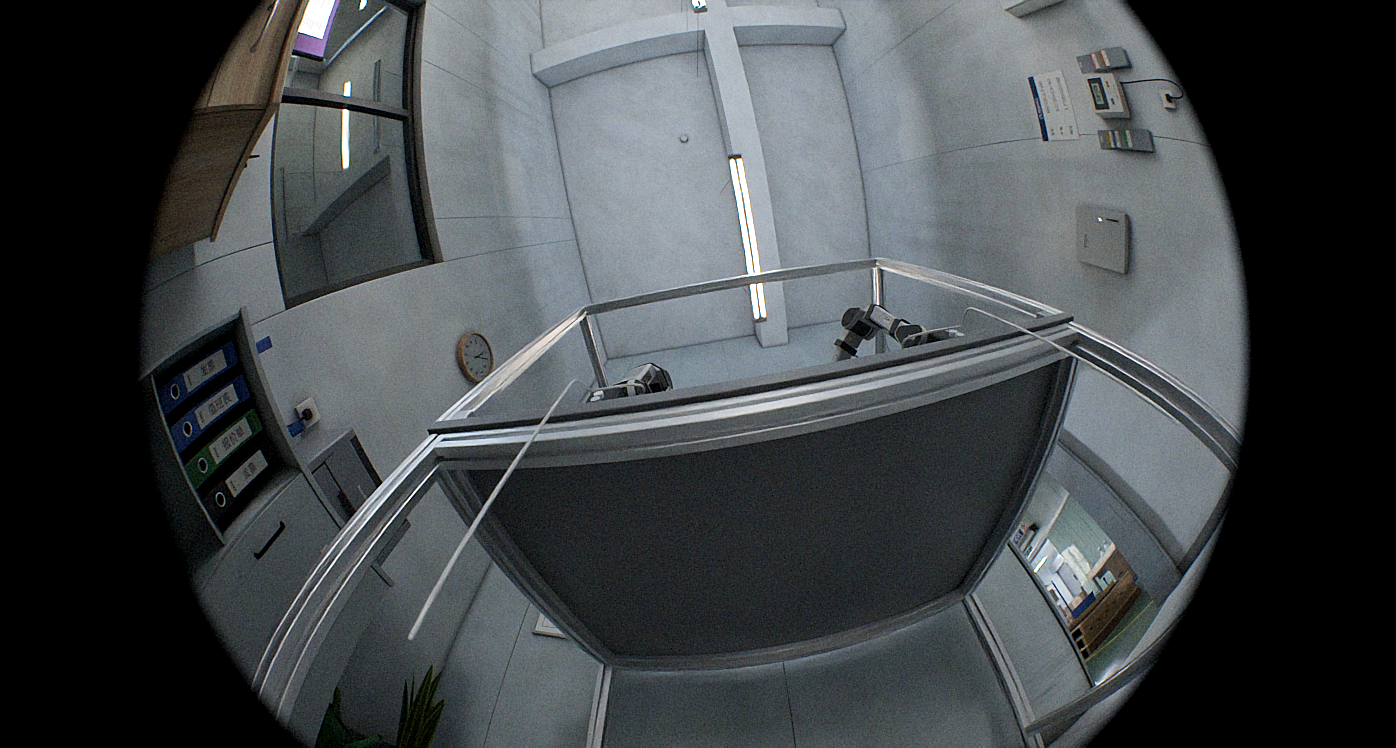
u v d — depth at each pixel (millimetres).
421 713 378
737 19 2426
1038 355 396
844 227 3718
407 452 1127
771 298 3550
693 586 635
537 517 561
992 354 397
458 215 1685
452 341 1588
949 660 614
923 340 560
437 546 1124
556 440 433
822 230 3742
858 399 408
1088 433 1002
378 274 1122
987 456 519
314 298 747
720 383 483
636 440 430
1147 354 553
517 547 600
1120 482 673
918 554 628
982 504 577
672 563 601
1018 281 1566
